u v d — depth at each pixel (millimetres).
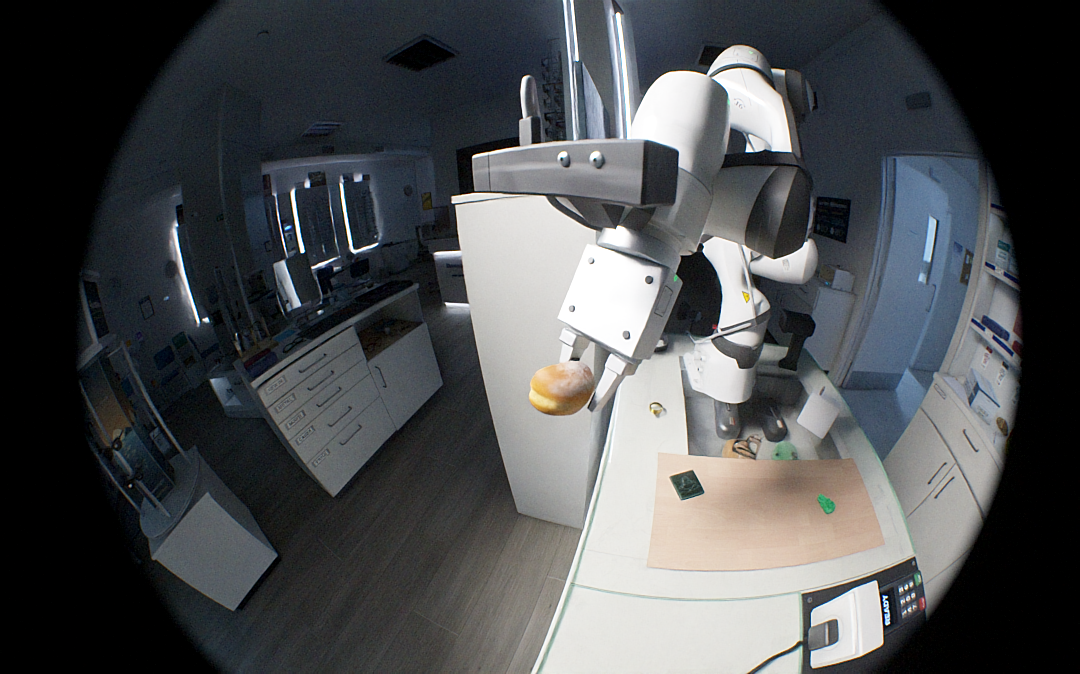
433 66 2034
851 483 270
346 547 920
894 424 1071
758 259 409
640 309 193
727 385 533
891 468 594
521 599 818
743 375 512
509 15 1370
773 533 262
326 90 1747
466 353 2656
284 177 3142
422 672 461
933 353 1261
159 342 1335
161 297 1328
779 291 2293
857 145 999
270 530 838
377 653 483
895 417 1119
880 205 948
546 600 813
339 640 472
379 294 1550
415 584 832
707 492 360
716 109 151
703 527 308
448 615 724
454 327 3209
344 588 719
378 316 1909
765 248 208
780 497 311
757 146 363
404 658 500
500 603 798
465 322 3319
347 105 2354
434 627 662
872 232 1109
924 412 460
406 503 1228
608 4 628
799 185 157
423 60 1865
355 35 1063
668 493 374
